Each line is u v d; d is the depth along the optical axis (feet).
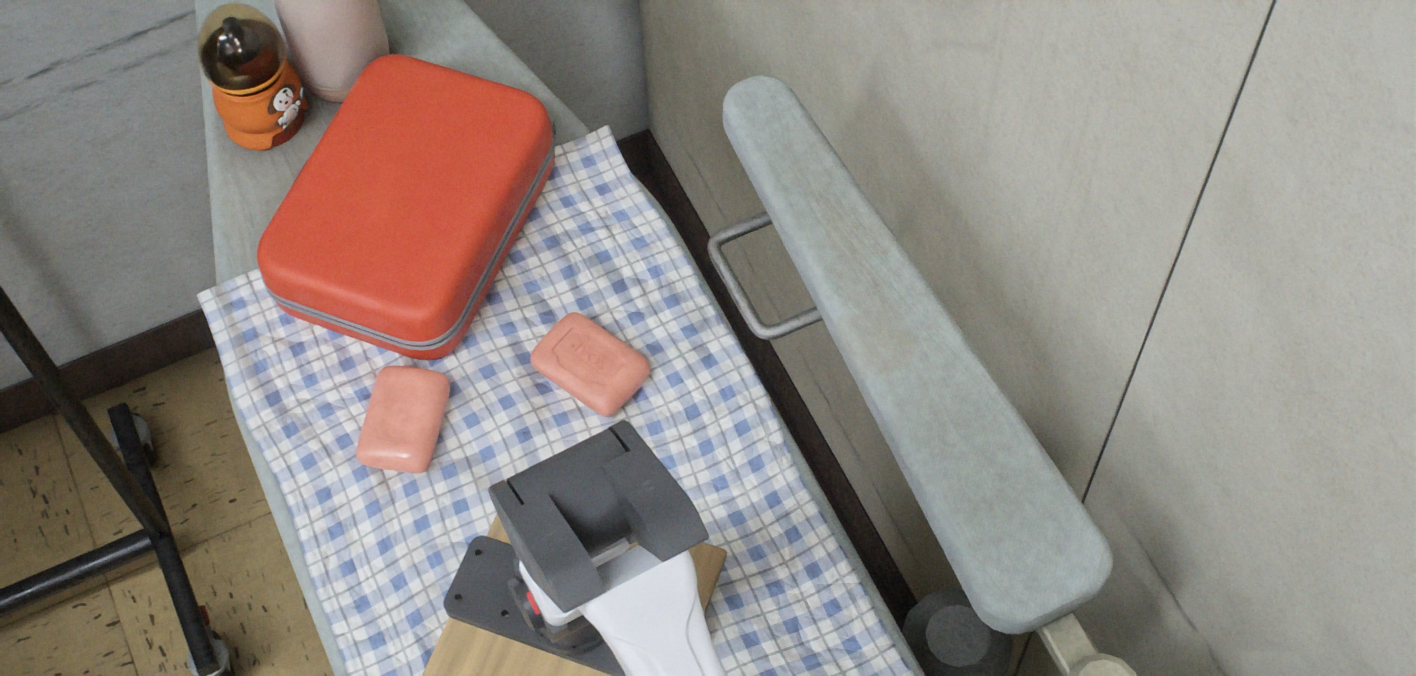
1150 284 4.232
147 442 7.973
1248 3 3.360
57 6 6.441
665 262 5.230
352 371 5.092
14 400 8.198
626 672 3.366
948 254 5.454
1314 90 3.269
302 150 5.478
